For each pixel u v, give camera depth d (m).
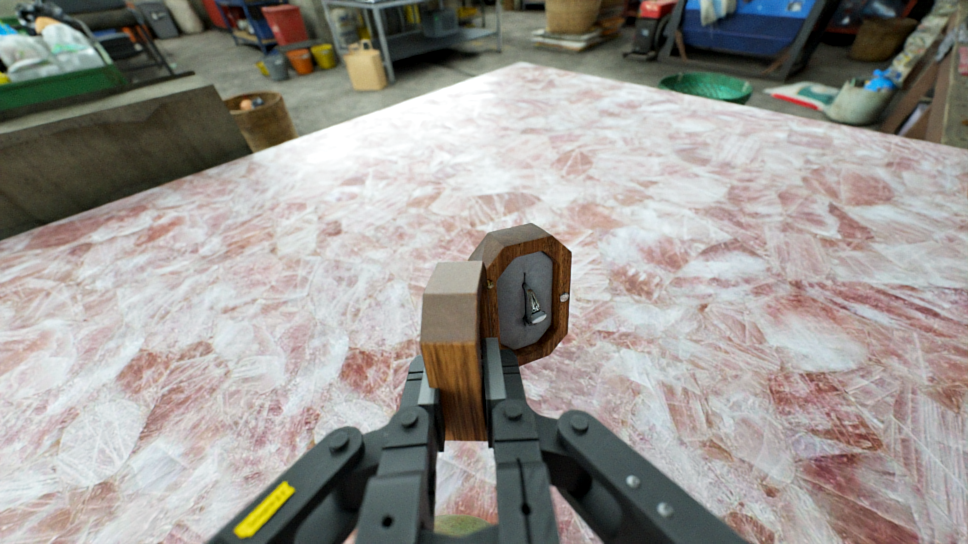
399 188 0.489
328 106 3.410
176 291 0.359
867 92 2.364
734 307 0.308
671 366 0.270
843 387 0.251
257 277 0.368
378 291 0.344
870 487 0.207
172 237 0.429
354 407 0.258
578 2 4.040
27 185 0.465
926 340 0.275
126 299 0.354
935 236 0.362
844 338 0.280
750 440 0.229
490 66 4.190
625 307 0.314
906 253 0.346
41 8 2.120
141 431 0.253
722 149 0.526
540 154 0.543
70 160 0.483
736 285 0.327
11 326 0.335
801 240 0.368
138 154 0.529
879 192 0.424
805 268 0.338
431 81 3.856
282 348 0.300
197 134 0.568
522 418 0.096
